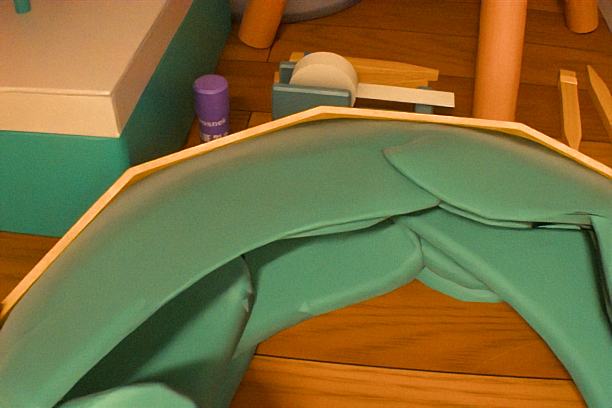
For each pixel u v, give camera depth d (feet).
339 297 1.429
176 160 1.396
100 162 1.384
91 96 1.271
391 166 1.360
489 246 1.387
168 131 1.668
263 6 2.086
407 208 1.253
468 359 1.337
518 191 1.301
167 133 1.661
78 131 1.333
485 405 1.257
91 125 1.318
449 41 2.265
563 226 1.294
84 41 1.404
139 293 1.043
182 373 1.223
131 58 1.354
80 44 1.395
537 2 2.513
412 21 2.367
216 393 1.212
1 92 1.291
